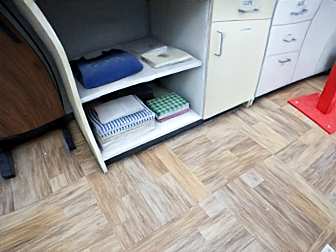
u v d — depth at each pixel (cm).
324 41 153.7
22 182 96.8
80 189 96.5
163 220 88.1
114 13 104.0
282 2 99.6
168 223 87.3
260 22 99.4
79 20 97.4
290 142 124.9
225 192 98.8
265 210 93.2
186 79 117.1
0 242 78.1
